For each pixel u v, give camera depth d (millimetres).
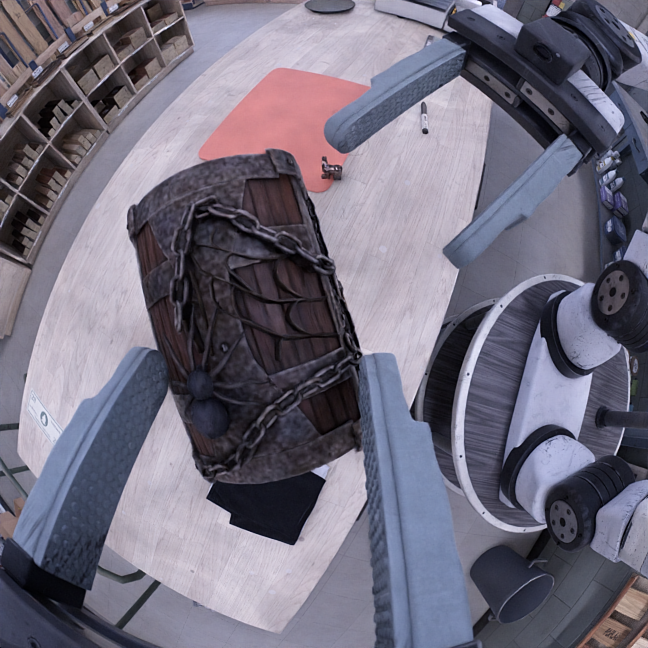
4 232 1220
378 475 64
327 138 126
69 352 442
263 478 100
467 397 468
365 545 1198
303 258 108
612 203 1320
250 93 553
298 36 617
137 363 93
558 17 71
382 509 56
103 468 64
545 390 424
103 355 444
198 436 110
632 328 266
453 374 697
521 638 631
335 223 495
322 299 114
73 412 421
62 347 443
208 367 101
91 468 59
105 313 458
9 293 1211
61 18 1054
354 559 1180
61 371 434
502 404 466
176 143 528
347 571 1164
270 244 104
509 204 103
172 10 1273
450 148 536
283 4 2045
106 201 502
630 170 1272
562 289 509
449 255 119
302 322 109
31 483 1127
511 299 502
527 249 1499
